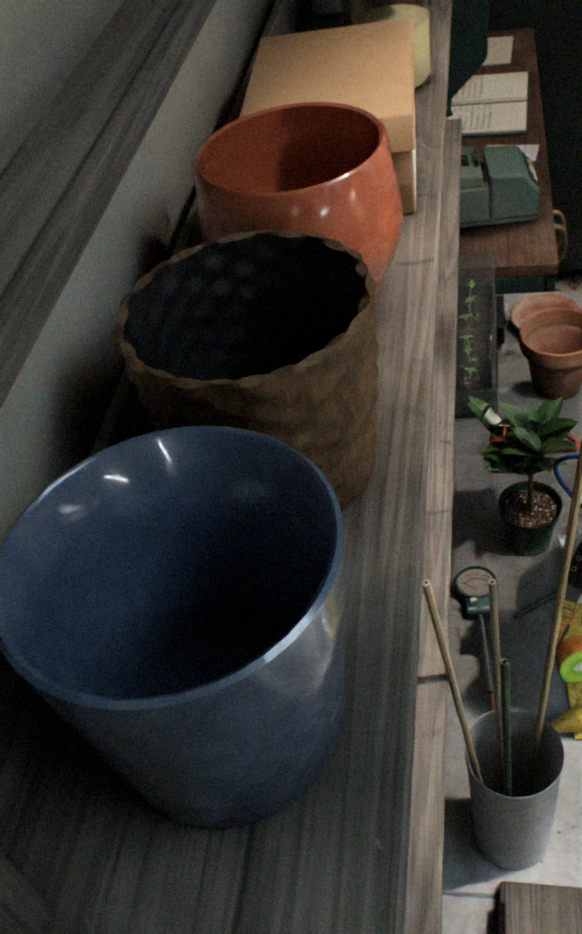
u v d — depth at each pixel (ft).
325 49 2.784
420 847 2.341
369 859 1.358
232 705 1.121
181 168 2.675
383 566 1.737
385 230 2.065
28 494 1.765
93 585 1.477
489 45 8.300
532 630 4.116
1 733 1.432
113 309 2.177
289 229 1.810
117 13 1.989
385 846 1.367
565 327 5.122
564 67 8.916
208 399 1.533
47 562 1.379
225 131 2.187
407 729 1.495
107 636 1.525
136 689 1.602
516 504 4.353
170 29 1.867
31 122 1.795
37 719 1.545
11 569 1.293
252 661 1.097
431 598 2.378
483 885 3.387
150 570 1.554
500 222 6.182
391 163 2.062
